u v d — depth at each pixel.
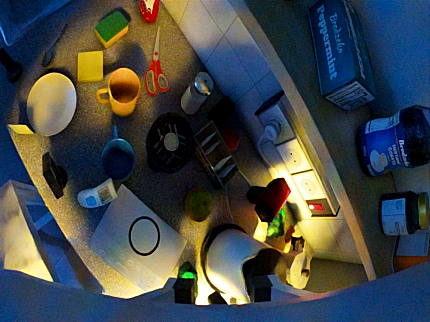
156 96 0.602
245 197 0.694
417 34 0.237
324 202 0.558
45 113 0.445
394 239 0.372
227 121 0.704
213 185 0.637
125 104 0.468
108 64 0.546
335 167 0.275
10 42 0.403
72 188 0.464
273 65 0.263
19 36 0.418
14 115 0.405
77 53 0.505
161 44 0.632
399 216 0.290
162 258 0.460
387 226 0.313
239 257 0.456
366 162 0.298
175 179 0.596
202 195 0.562
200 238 0.604
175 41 0.656
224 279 0.485
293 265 0.553
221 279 0.498
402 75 0.293
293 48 0.268
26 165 0.411
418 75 0.267
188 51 0.673
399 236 0.370
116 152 0.527
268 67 0.519
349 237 0.612
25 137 0.416
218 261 0.515
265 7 0.255
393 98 0.328
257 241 0.489
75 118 0.488
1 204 0.376
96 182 0.495
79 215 0.463
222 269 0.493
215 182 0.615
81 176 0.479
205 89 0.529
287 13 0.278
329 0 0.259
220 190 0.656
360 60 0.238
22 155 0.408
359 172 0.310
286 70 0.253
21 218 0.400
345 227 0.605
